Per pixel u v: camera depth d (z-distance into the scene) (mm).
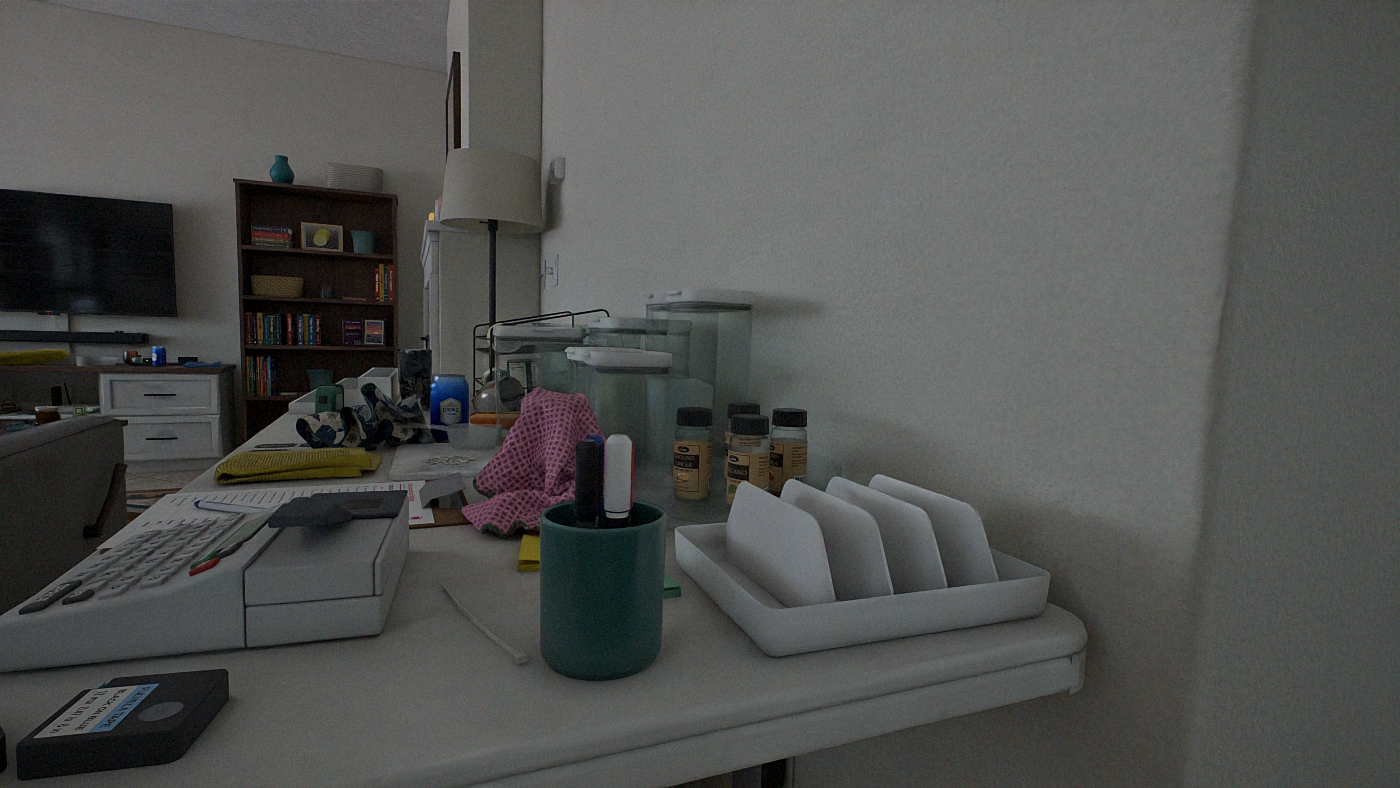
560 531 412
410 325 4992
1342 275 518
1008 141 638
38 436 1920
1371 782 608
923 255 743
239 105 4475
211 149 4440
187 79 4359
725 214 1207
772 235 1051
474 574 592
